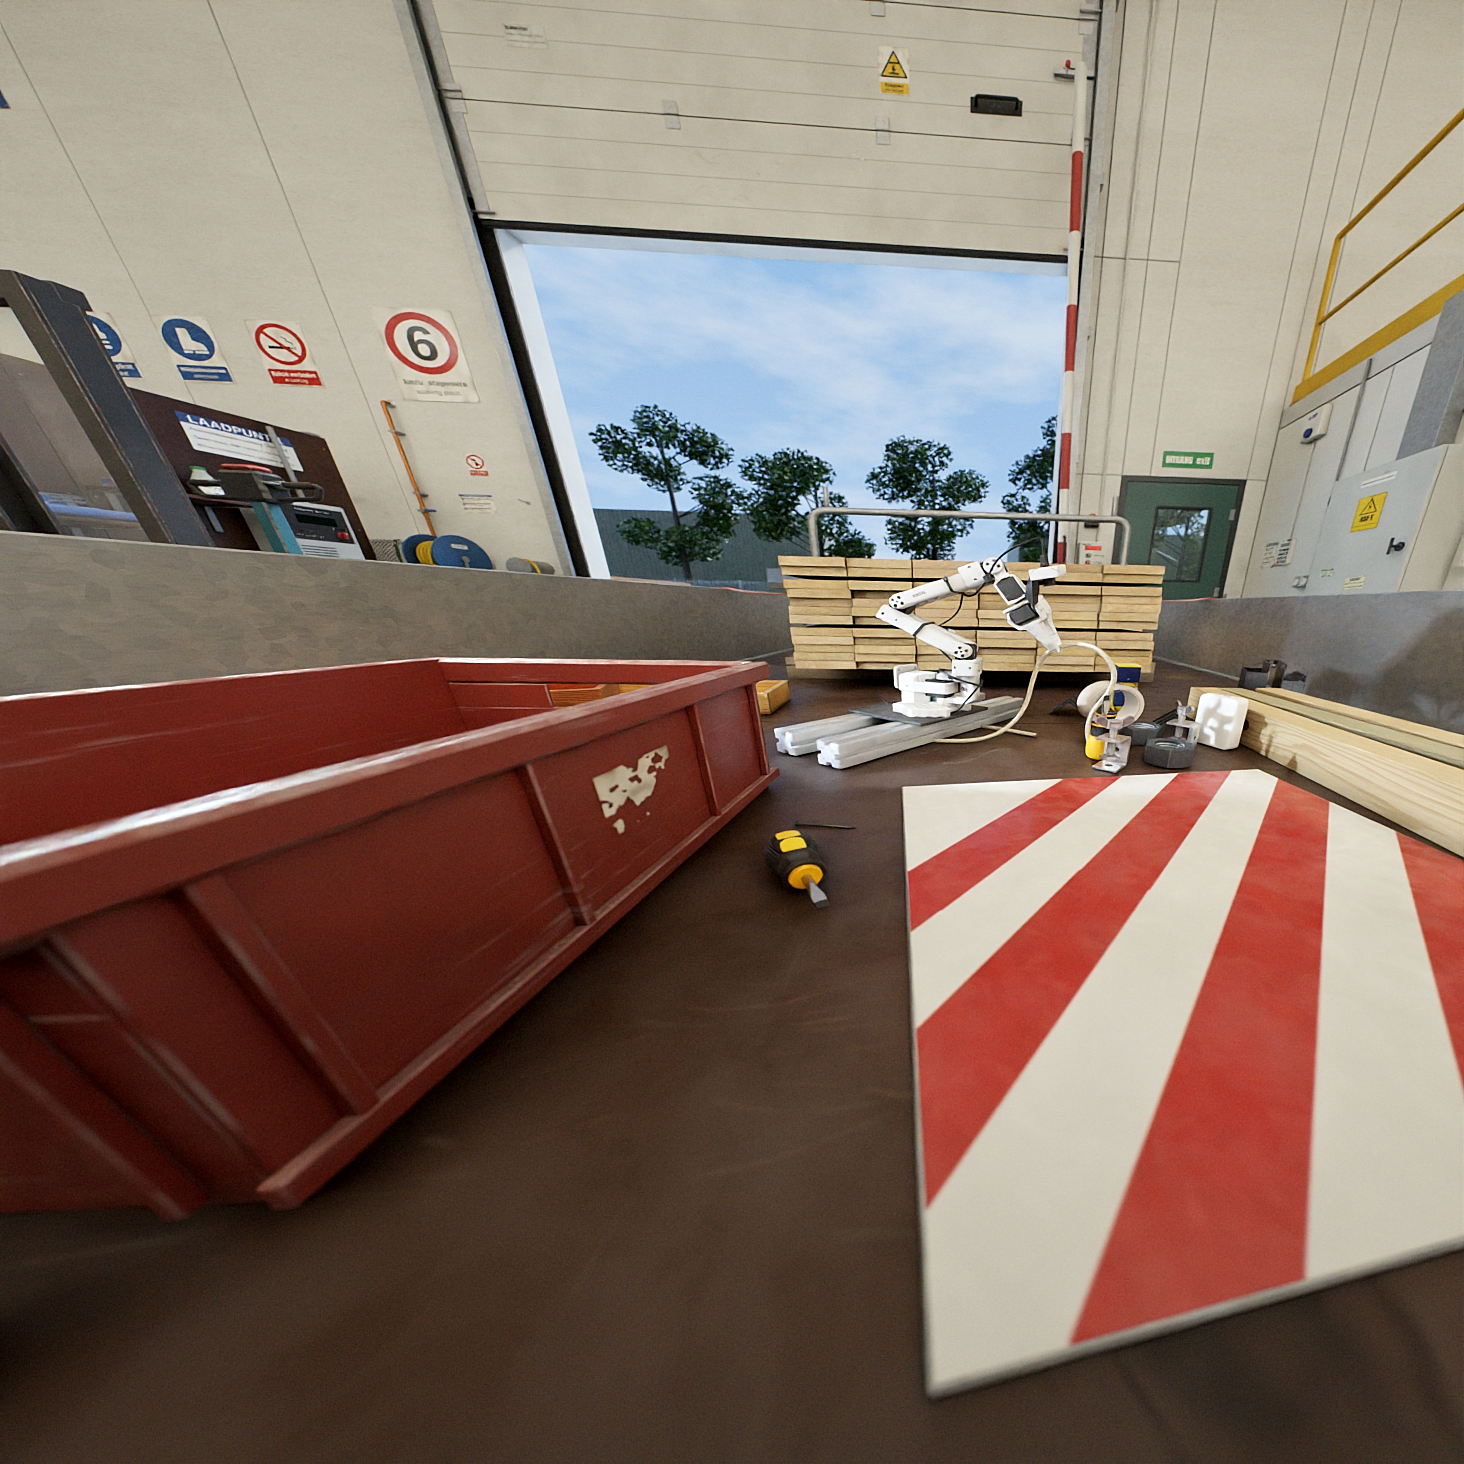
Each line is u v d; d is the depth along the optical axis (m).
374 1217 0.149
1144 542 3.605
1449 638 0.800
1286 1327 0.130
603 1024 0.218
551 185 2.664
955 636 0.684
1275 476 3.392
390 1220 0.148
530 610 0.838
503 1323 0.128
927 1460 0.108
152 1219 0.147
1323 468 2.934
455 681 0.450
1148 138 2.759
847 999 0.235
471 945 0.199
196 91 2.507
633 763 0.296
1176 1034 0.216
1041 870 0.349
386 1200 0.153
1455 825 0.391
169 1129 0.134
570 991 0.236
